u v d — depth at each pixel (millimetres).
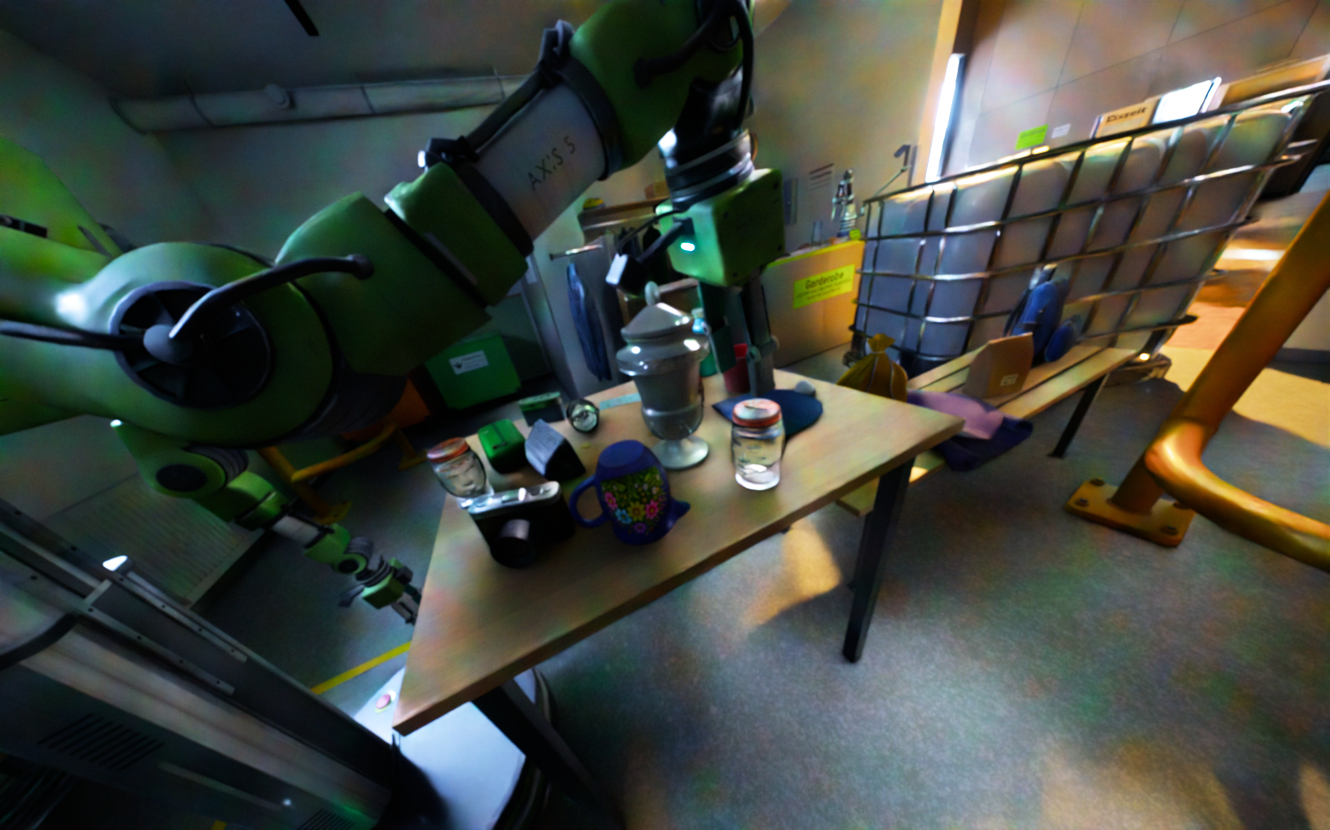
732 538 398
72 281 131
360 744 644
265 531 2126
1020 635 884
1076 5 5752
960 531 1188
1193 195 1322
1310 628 781
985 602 971
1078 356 1247
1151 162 1315
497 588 406
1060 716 739
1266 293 780
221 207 2739
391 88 2700
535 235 194
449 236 157
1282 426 1298
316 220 146
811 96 3152
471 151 163
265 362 140
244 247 2874
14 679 322
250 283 129
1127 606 891
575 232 2325
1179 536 991
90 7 1765
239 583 1806
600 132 176
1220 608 847
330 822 560
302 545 667
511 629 352
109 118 2174
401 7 2180
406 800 652
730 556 400
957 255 1554
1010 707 768
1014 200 1394
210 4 1889
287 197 2861
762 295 278
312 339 146
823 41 2905
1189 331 2064
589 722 913
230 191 2725
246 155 2686
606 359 2102
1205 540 995
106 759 375
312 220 146
